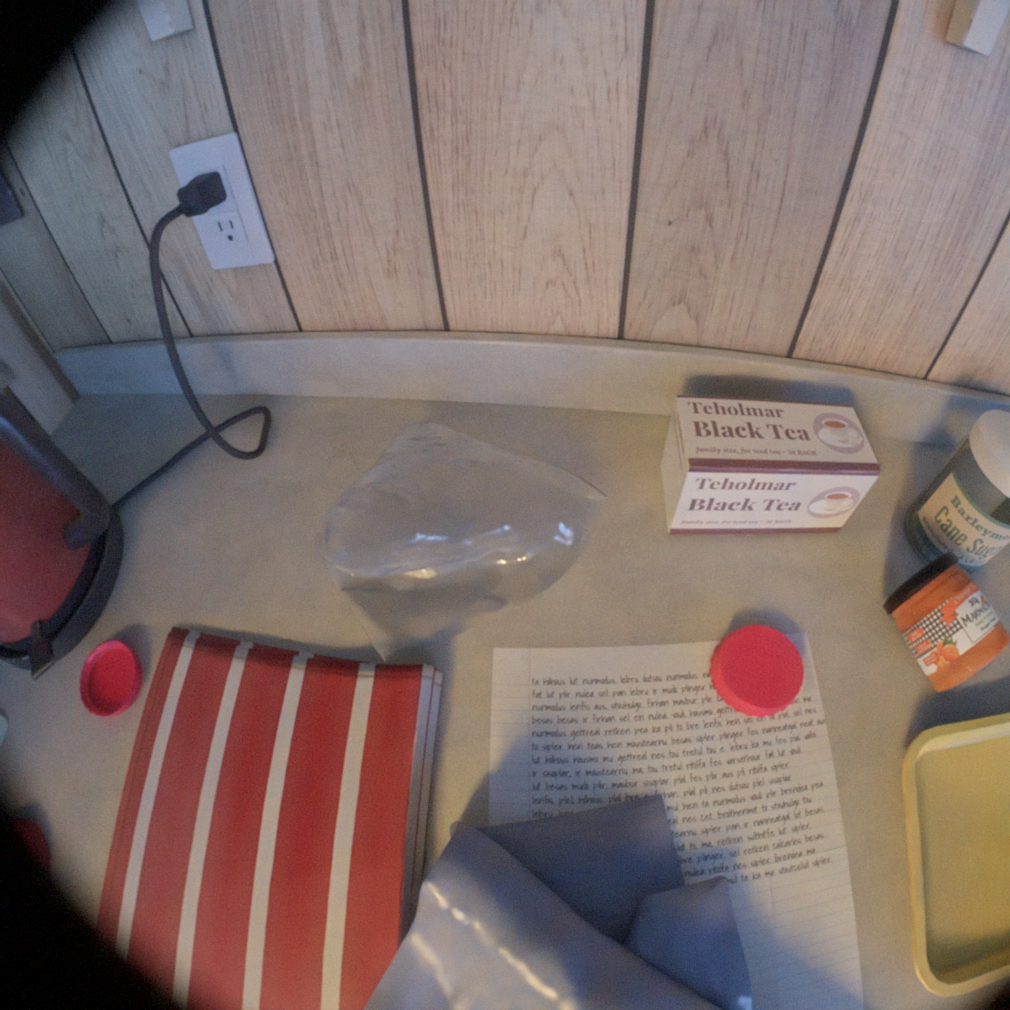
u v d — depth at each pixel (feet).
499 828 0.769
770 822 0.786
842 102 0.764
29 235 0.931
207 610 0.991
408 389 1.418
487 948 0.515
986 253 0.955
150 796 0.682
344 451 1.321
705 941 0.602
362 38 0.708
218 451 1.303
